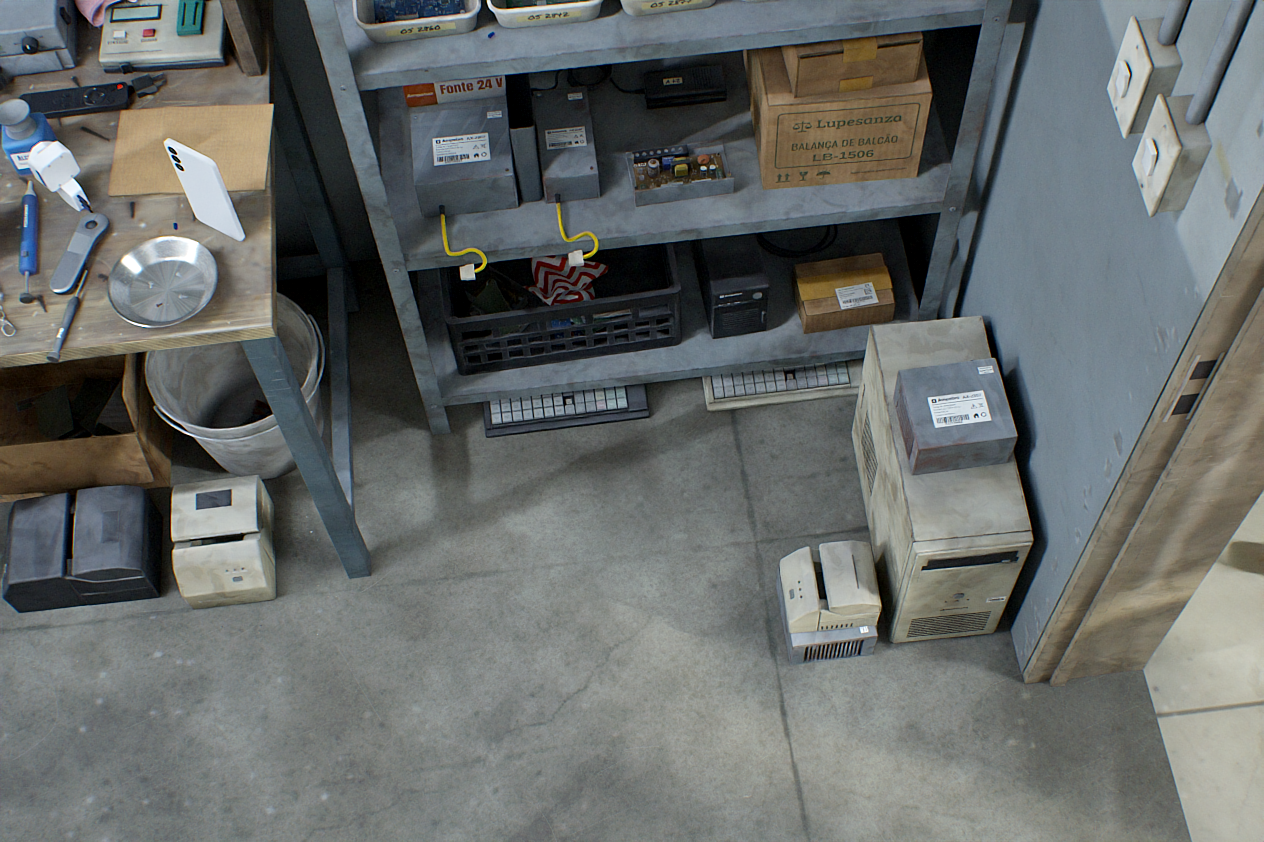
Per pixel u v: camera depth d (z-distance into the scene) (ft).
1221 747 8.724
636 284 9.745
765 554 9.328
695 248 9.598
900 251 9.840
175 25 7.491
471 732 8.858
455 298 9.726
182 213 7.113
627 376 9.463
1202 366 6.000
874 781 8.677
